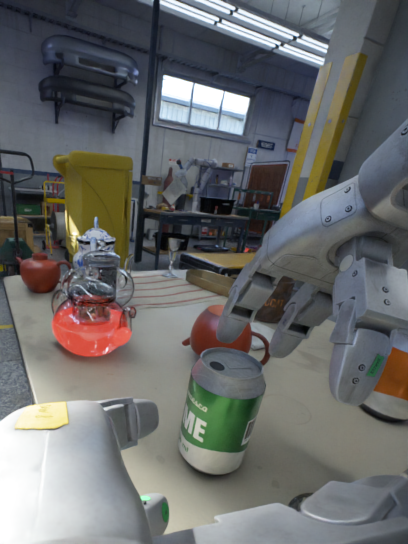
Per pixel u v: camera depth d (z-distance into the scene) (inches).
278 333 11.73
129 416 6.62
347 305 6.78
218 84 257.59
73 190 140.83
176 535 2.68
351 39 46.01
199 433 10.86
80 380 16.89
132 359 19.46
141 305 28.29
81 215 132.87
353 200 6.82
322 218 7.38
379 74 47.14
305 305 10.48
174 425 14.23
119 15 210.06
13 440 2.65
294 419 15.31
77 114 222.99
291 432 14.42
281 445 13.59
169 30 225.64
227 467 11.18
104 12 206.00
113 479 2.34
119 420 5.59
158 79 234.00
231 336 11.69
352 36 45.87
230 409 9.99
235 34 183.50
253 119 282.17
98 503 2.03
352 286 6.80
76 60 193.39
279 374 19.24
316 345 23.72
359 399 6.66
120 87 217.29
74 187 138.85
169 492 10.99
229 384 9.83
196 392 10.54
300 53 202.71
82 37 206.38
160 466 12.02
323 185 53.06
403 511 3.13
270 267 8.99
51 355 19.07
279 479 11.89
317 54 198.07
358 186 6.85
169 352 20.71
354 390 6.60
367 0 43.86
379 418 15.95
